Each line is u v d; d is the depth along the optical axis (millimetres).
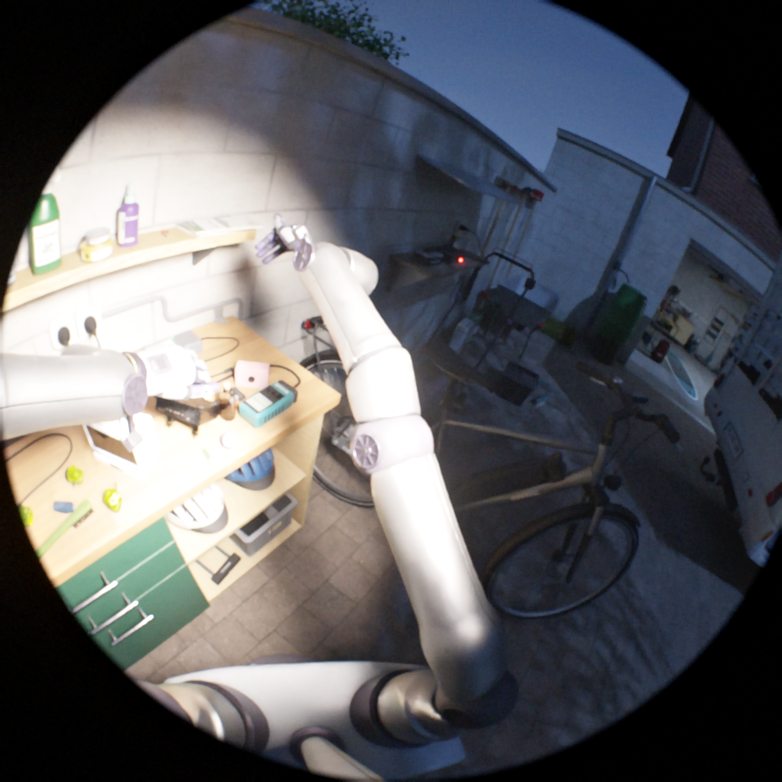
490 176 2292
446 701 305
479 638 312
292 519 1376
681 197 3257
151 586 615
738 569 1767
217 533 883
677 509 2279
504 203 2848
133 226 588
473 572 362
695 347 7622
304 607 1176
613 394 3647
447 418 1276
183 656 809
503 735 831
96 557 414
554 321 4851
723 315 7225
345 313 431
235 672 377
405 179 1536
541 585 1524
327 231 1331
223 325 1080
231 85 617
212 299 1037
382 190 1452
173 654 795
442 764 313
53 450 498
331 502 1642
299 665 430
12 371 138
